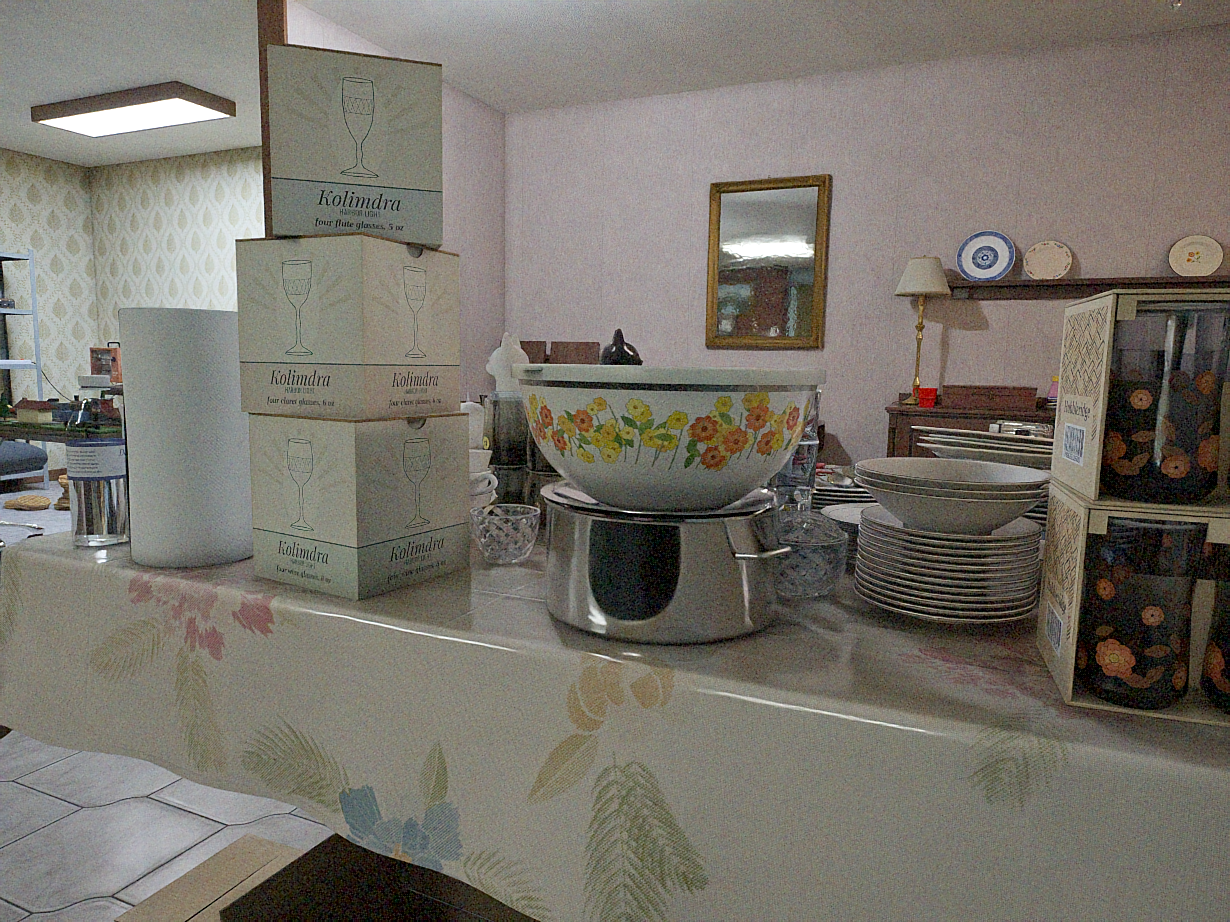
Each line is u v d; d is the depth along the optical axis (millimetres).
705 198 4339
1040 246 3705
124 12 3455
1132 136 3528
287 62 755
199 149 5736
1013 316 3791
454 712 690
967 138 3793
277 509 828
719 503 696
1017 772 516
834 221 4078
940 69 3810
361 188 789
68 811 1756
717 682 600
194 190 5899
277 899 997
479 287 4661
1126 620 603
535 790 646
